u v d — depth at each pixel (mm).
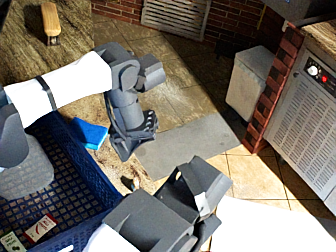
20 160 691
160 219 384
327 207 2129
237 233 1942
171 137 2332
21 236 848
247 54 2266
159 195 444
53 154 1011
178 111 2489
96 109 1149
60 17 1454
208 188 436
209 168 444
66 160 1010
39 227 859
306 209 2103
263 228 1981
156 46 2932
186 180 435
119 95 792
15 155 675
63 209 912
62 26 1415
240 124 2483
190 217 431
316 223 2038
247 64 2223
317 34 1667
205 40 3012
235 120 2502
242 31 2857
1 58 1252
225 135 2401
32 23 1407
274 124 2085
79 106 1148
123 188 976
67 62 1278
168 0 2856
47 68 1245
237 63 2290
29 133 1054
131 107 814
